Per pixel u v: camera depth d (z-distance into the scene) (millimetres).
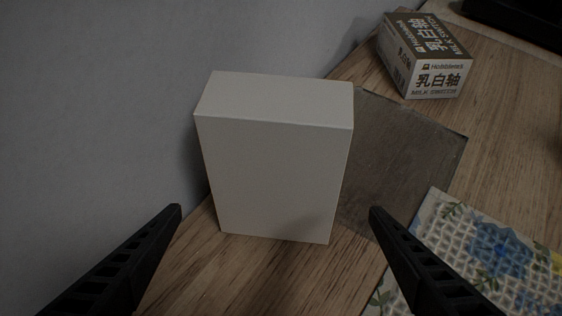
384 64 390
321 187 196
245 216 230
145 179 225
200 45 213
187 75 216
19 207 151
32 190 154
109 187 199
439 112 341
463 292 91
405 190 277
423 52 323
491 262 234
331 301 220
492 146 312
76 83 152
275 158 183
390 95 356
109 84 169
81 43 145
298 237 242
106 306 83
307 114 167
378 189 277
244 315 213
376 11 469
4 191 141
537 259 234
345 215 261
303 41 327
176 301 217
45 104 143
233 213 229
